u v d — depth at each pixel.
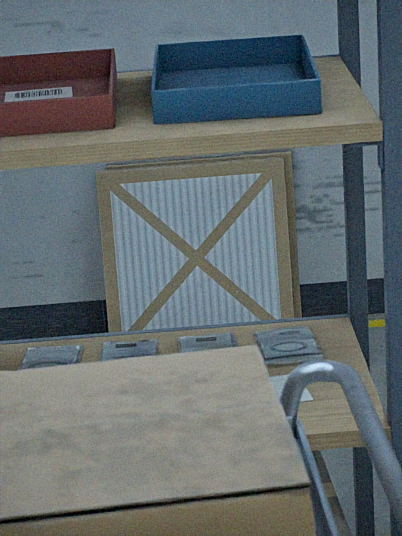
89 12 3.791
